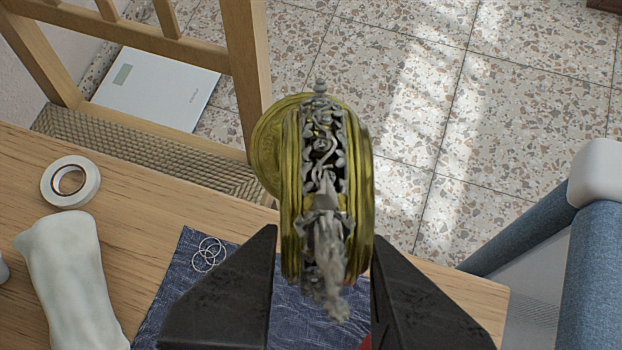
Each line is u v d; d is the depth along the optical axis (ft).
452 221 3.813
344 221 0.426
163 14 1.698
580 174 1.401
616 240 1.282
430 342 0.398
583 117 4.163
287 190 0.439
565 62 4.392
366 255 0.472
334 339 1.181
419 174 3.977
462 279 1.235
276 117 0.841
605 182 1.335
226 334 0.379
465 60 4.418
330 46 4.506
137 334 1.192
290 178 0.441
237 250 0.496
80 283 1.102
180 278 1.245
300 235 0.430
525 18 4.598
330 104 0.483
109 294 1.235
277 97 4.294
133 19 4.548
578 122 4.145
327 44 4.515
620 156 1.365
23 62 2.289
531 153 4.036
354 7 4.685
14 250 1.285
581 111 4.187
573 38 4.497
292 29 4.592
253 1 1.492
